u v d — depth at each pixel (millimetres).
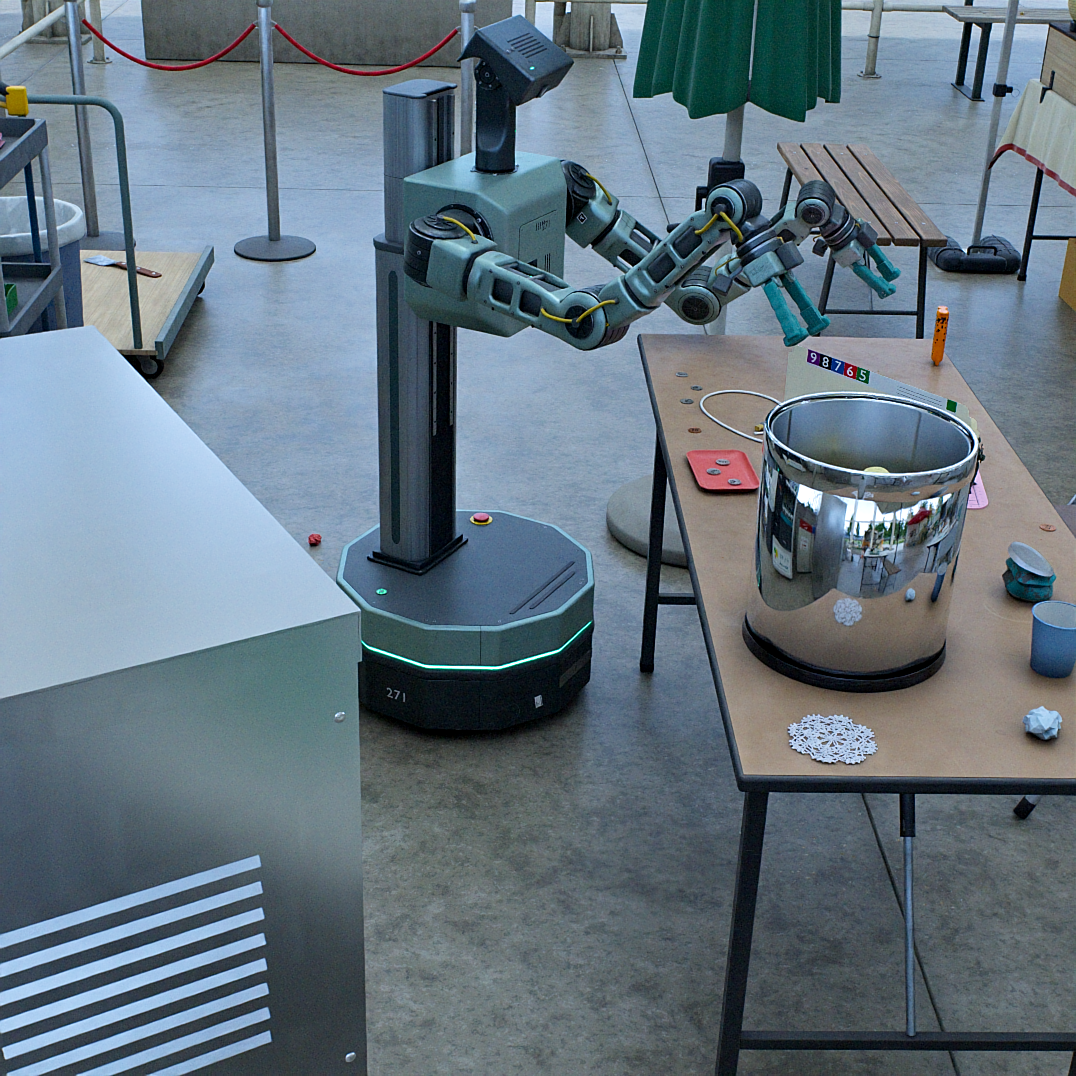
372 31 8973
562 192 2895
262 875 972
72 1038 950
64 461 1093
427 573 3190
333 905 1011
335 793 974
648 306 2460
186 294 4998
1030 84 5631
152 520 1019
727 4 3277
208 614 915
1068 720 1982
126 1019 964
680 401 2870
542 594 3128
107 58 8948
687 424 2779
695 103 3330
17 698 837
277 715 928
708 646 2125
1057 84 5417
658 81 3433
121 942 939
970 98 8704
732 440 2723
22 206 4241
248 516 1028
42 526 1007
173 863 934
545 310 2550
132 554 977
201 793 924
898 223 4976
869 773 1869
